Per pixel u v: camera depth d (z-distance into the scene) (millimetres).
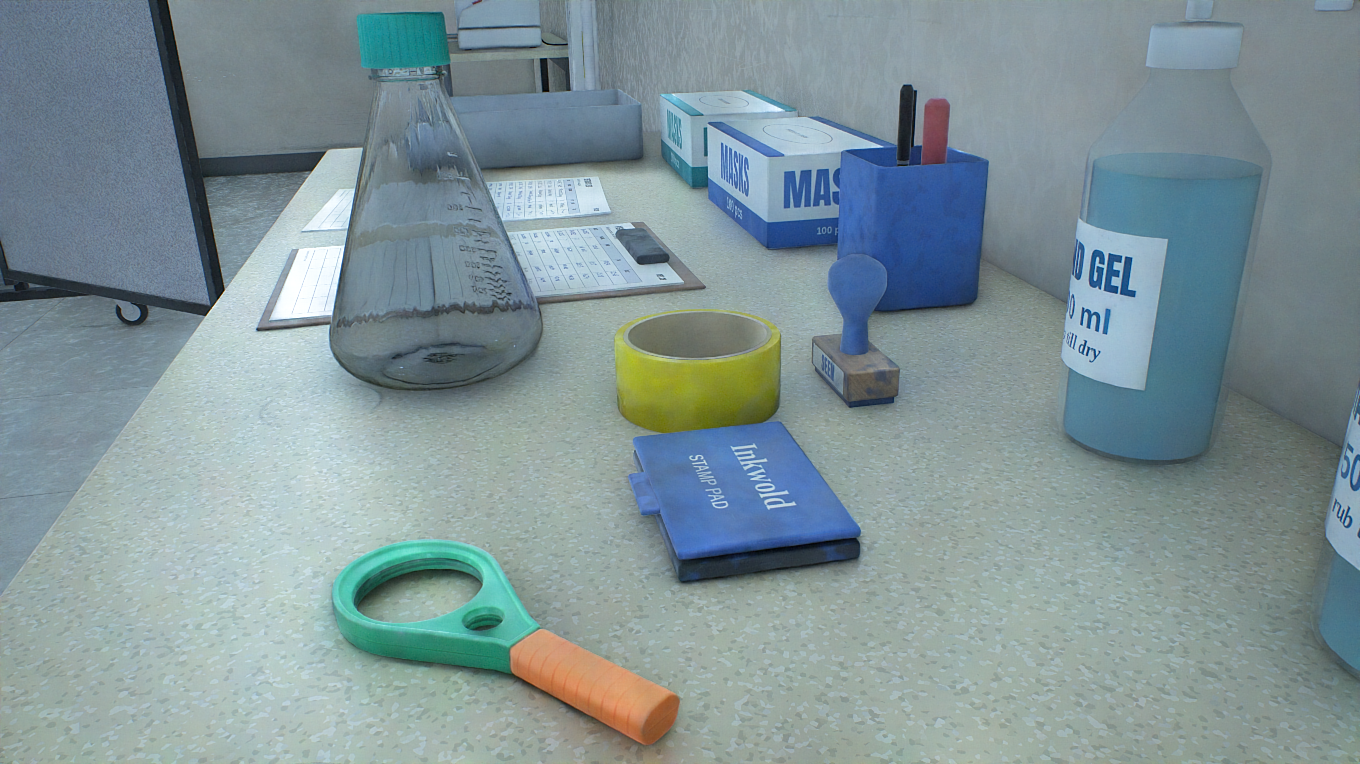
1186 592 383
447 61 560
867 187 688
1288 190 517
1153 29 439
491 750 314
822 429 527
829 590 390
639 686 317
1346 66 476
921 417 538
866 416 541
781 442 480
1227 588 385
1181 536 420
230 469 501
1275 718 318
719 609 380
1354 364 488
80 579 411
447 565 406
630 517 447
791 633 365
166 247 2528
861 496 459
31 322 3196
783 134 948
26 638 374
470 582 402
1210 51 424
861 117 1065
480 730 322
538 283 776
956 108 857
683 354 593
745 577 400
